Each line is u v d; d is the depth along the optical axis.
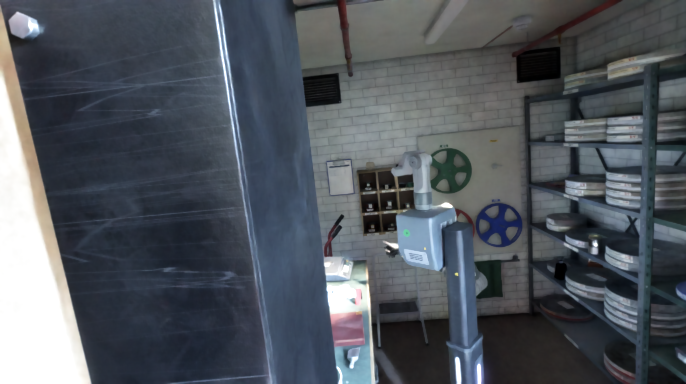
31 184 0.185
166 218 0.177
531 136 2.907
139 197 0.176
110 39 0.164
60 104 0.171
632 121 1.797
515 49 2.805
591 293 2.332
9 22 0.161
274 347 0.199
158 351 0.190
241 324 0.184
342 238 3.134
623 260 1.943
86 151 0.174
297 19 1.738
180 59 0.164
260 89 0.222
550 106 2.861
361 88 2.917
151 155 0.172
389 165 3.007
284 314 0.228
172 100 0.167
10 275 0.195
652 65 1.609
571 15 2.175
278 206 0.239
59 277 0.193
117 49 0.165
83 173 0.176
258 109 0.213
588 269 2.585
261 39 0.237
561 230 2.690
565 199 2.975
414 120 2.936
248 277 0.180
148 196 0.176
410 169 1.425
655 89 1.605
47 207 0.187
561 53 2.792
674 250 1.906
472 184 2.976
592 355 2.313
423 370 2.544
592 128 2.165
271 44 0.266
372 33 2.108
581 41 2.706
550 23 2.308
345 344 1.438
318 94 3.016
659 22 2.013
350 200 3.075
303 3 1.548
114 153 0.173
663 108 2.041
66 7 0.163
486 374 2.435
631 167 2.057
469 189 2.984
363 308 1.742
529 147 2.910
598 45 2.525
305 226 0.336
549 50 2.788
